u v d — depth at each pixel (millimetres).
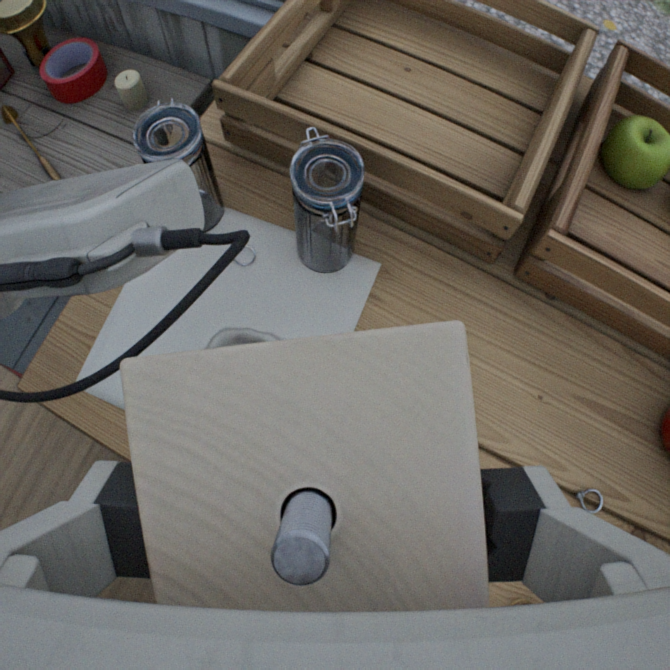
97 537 93
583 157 412
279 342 93
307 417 92
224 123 469
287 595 92
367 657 54
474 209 410
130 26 905
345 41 541
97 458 548
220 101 437
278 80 502
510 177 498
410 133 509
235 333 459
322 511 84
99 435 433
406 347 92
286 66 505
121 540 96
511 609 62
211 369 93
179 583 92
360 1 559
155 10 834
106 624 56
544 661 53
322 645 56
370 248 483
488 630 58
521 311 470
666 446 425
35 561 75
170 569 92
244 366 93
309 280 473
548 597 94
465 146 506
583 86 545
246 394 93
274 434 92
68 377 445
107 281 208
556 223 394
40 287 215
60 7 924
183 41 887
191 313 463
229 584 92
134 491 97
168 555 92
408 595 92
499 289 476
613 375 457
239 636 57
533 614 60
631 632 55
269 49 451
